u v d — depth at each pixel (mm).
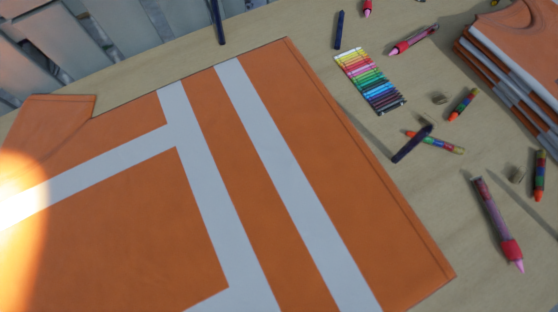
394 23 530
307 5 558
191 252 355
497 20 460
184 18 515
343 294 330
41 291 336
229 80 473
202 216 375
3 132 450
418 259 343
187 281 340
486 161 402
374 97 448
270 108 446
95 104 467
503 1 559
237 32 529
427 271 337
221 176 399
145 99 462
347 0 562
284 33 524
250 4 1008
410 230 359
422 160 406
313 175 396
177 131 433
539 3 478
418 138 321
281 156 410
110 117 449
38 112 460
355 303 325
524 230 357
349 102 452
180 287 337
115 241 363
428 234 354
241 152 414
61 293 335
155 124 440
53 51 437
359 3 557
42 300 331
